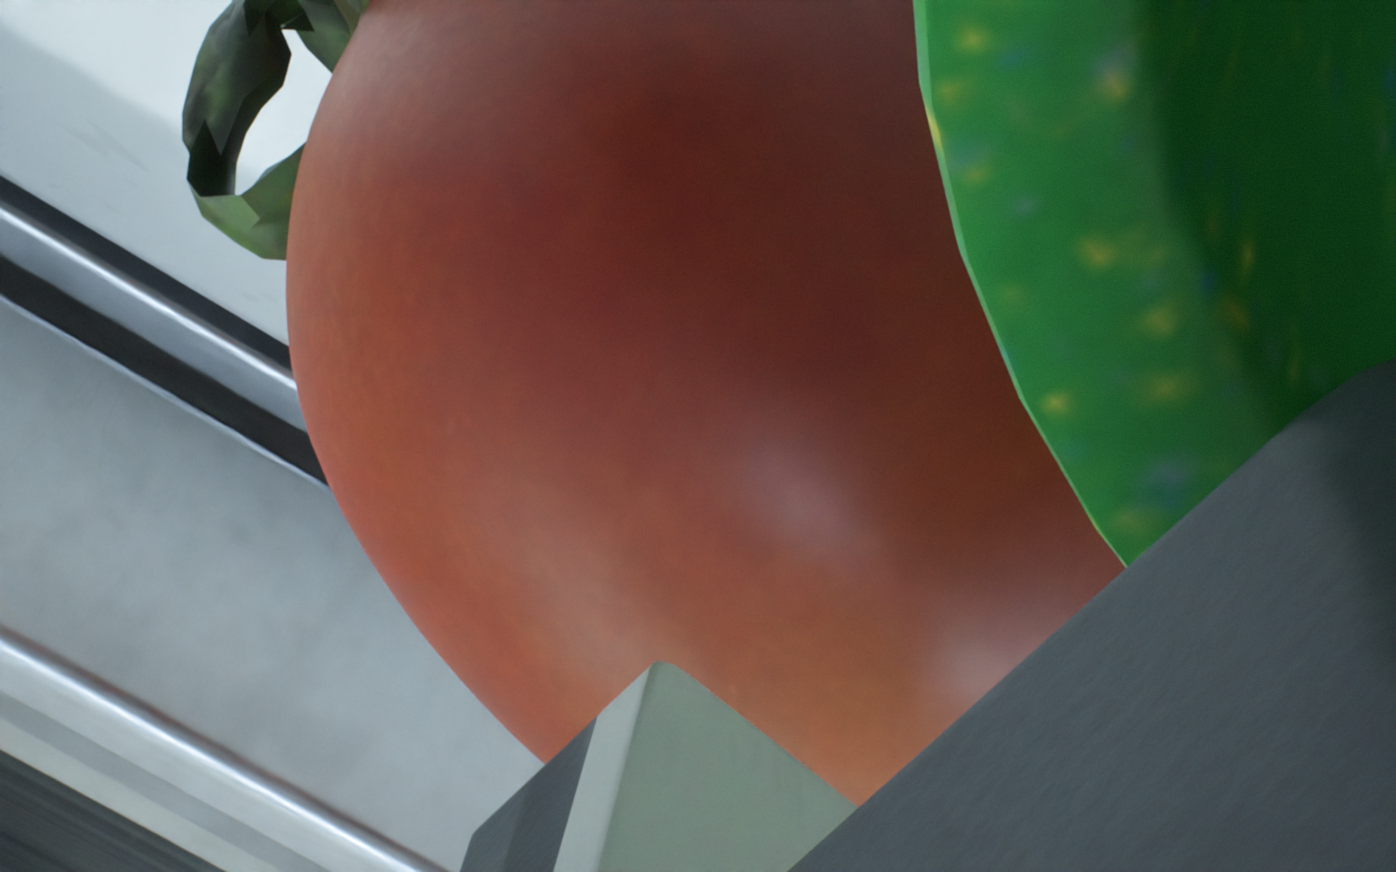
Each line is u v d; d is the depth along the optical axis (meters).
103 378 0.275
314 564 0.278
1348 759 0.054
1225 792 0.056
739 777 0.133
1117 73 0.078
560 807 0.130
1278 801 0.055
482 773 0.278
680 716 0.133
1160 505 0.087
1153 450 0.086
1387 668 0.055
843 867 0.065
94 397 0.274
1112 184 0.080
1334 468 0.061
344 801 0.270
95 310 0.279
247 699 0.270
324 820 0.270
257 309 0.272
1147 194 0.081
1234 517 0.062
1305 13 0.086
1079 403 0.084
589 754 0.132
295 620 0.275
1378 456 0.060
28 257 0.276
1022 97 0.077
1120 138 0.079
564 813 0.129
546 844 0.128
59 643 0.264
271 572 0.275
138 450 0.274
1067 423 0.085
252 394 0.282
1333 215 0.088
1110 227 0.081
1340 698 0.055
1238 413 0.086
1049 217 0.080
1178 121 0.080
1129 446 0.086
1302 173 0.087
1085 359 0.084
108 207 0.268
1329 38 0.088
